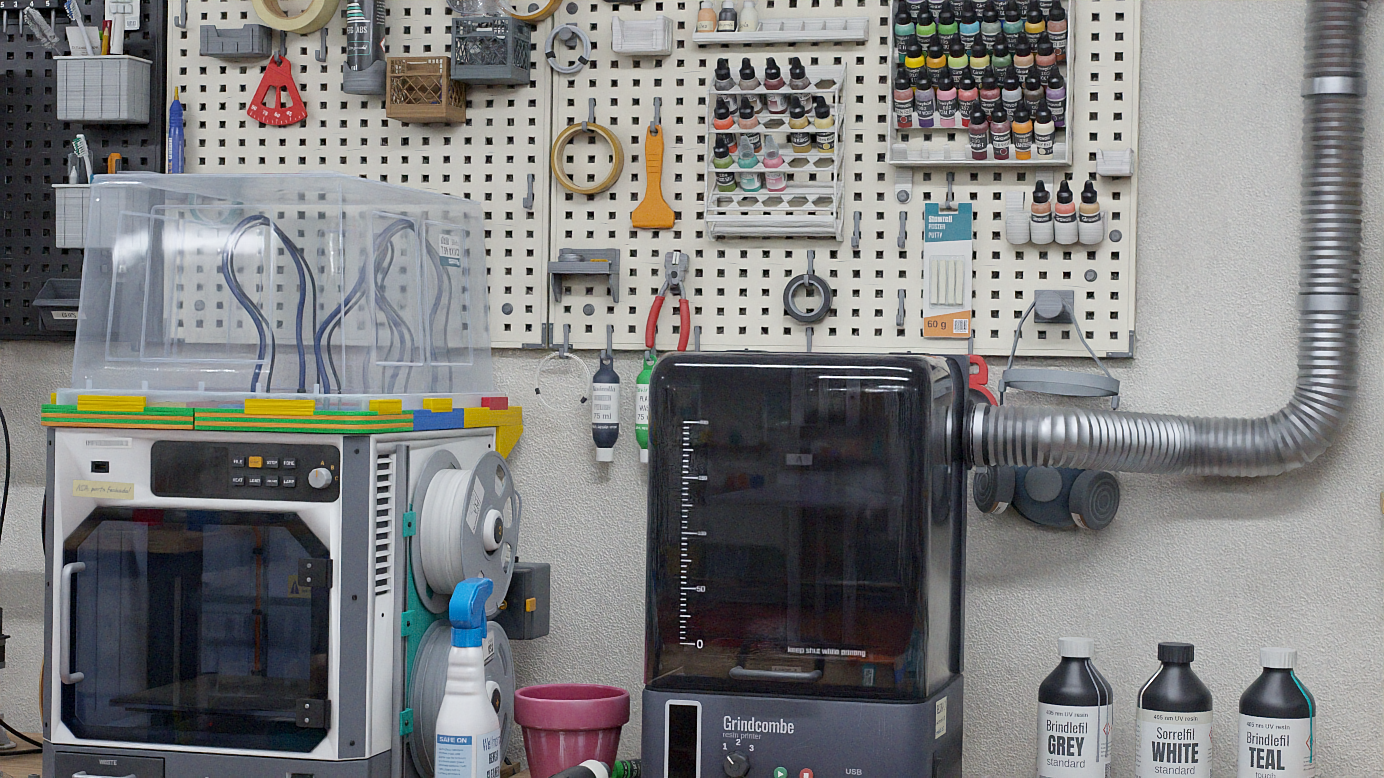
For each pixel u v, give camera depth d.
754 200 3.229
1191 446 3.016
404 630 2.887
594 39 3.287
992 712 3.181
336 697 2.797
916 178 3.178
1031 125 3.095
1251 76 3.091
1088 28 3.120
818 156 3.179
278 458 2.811
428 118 3.283
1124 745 3.138
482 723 2.767
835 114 3.145
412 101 3.350
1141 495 3.130
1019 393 3.169
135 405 2.850
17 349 3.534
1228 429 3.015
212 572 3.281
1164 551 3.123
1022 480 3.097
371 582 2.819
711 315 3.249
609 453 3.265
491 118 3.325
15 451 3.536
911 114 3.146
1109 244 3.116
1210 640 3.110
